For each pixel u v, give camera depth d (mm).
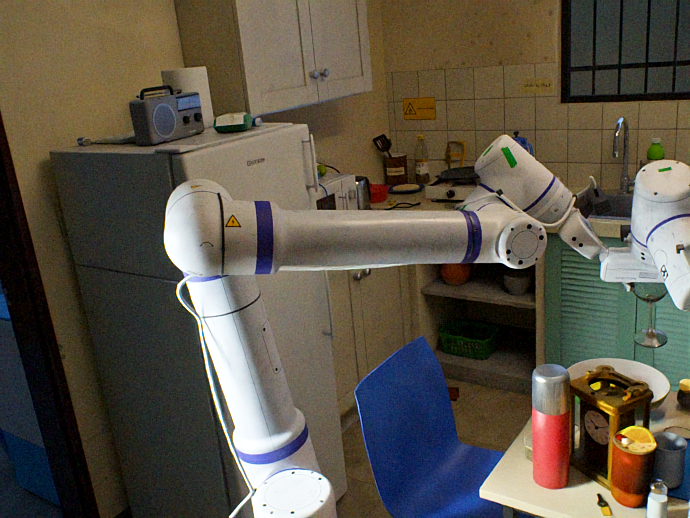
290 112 3116
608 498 1413
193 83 2243
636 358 2862
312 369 2352
